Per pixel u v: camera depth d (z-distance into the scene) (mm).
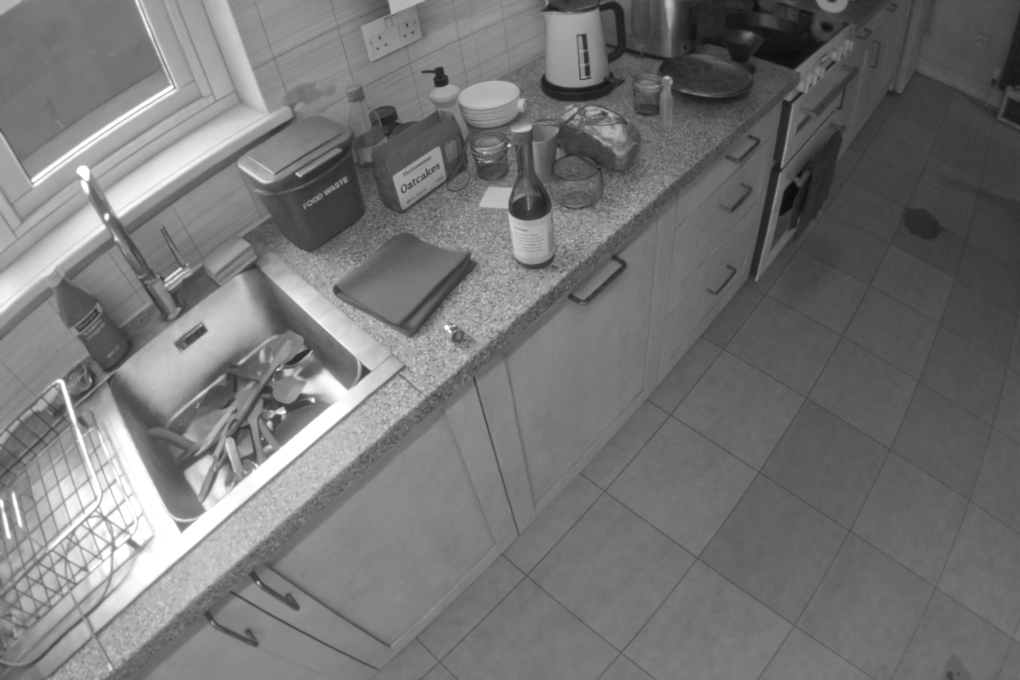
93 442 792
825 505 1454
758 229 1751
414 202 1065
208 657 747
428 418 876
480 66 1338
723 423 1685
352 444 740
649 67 1366
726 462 1599
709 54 1401
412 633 1261
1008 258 1952
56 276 749
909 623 1176
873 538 1358
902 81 2813
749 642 1252
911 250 2054
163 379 971
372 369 815
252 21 880
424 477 965
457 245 976
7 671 527
